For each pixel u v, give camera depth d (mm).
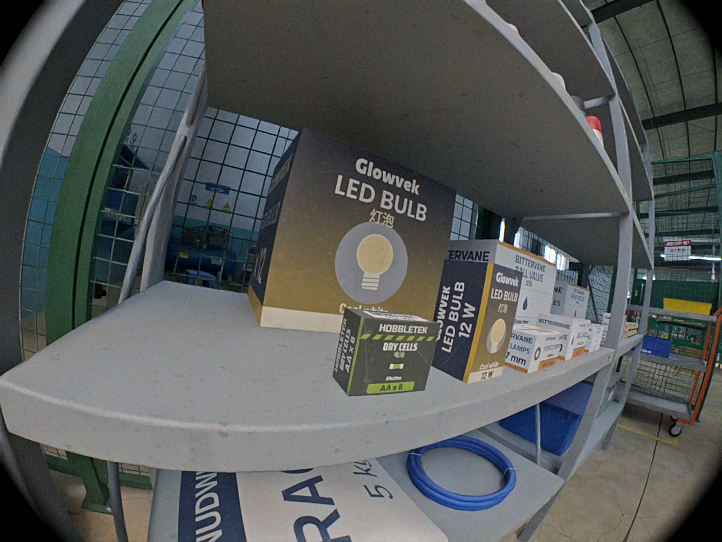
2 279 60
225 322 286
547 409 670
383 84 339
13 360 65
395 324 187
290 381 181
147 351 155
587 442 638
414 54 266
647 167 981
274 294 312
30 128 61
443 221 433
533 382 245
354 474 383
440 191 426
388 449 155
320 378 198
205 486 288
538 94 270
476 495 455
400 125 448
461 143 463
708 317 846
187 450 98
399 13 206
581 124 294
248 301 439
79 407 73
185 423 100
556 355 318
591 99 579
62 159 1135
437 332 205
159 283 392
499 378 252
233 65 315
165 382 127
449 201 437
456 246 596
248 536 213
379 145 547
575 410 598
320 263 337
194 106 389
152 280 397
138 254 309
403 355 192
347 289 357
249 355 210
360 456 145
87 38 71
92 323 158
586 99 590
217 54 286
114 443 80
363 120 453
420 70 294
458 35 219
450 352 256
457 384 227
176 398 116
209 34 243
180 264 4504
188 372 149
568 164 411
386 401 177
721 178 982
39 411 60
